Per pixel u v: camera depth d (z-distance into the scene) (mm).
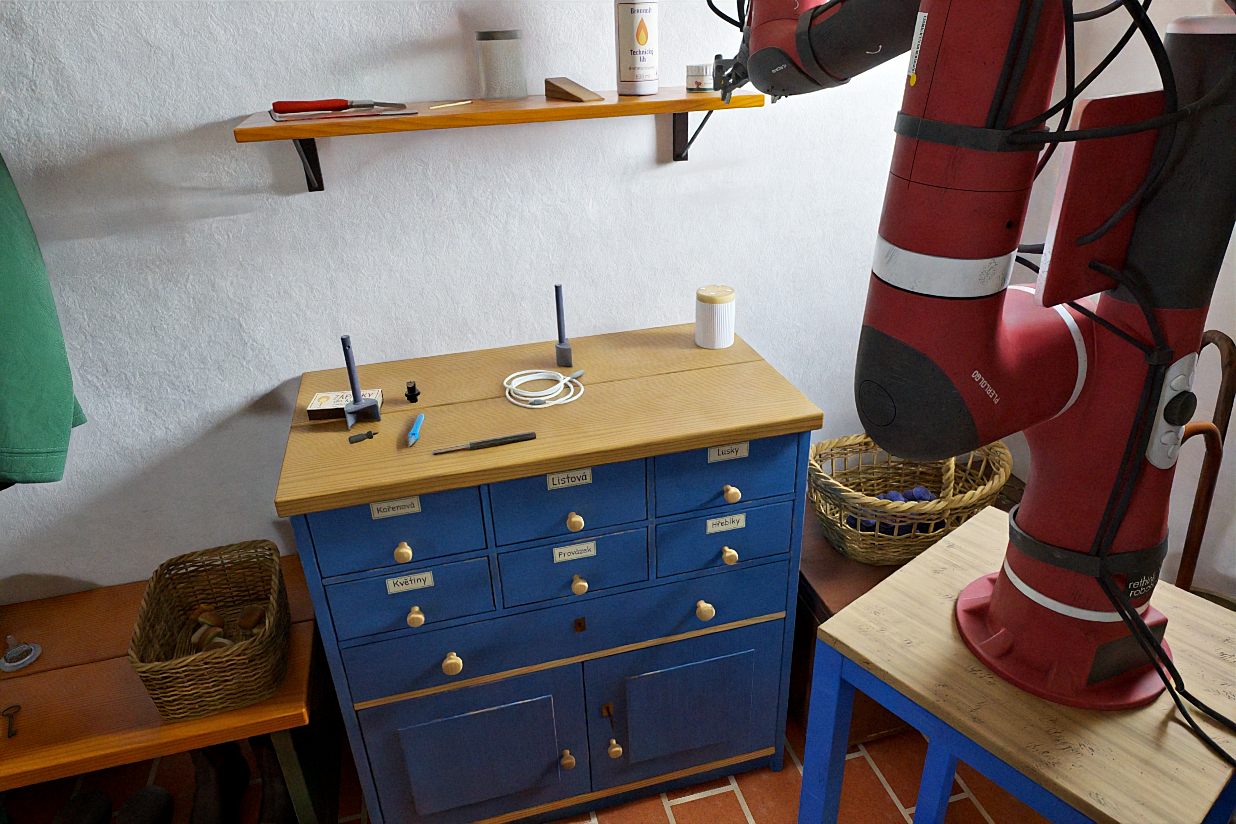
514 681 1386
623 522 1298
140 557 1583
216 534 1603
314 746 1502
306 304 1454
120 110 1252
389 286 1478
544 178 1465
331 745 1662
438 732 1387
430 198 1429
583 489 1251
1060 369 698
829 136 1571
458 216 1455
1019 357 677
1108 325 671
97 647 1431
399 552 1180
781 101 1516
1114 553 747
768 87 932
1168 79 529
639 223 1549
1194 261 643
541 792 1526
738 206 1586
